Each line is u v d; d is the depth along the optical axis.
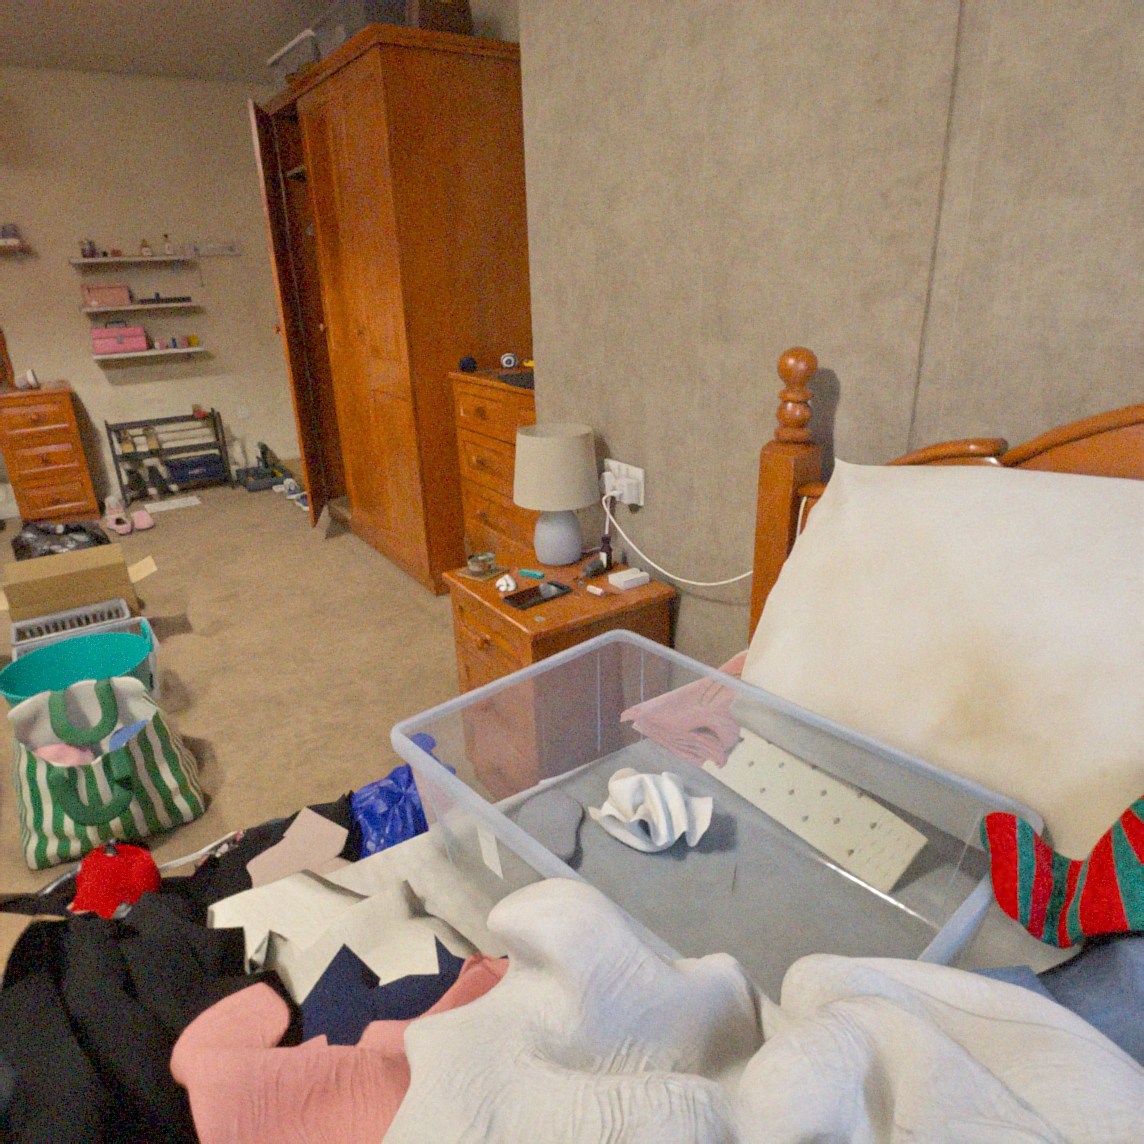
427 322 2.874
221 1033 0.575
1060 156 0.925
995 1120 0.376
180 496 4.846
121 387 4.661
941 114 1.032
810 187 1.230
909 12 1.033
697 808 0.982
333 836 1.441
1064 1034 0.456
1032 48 0.921
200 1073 0.501
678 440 1.638
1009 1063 0.441
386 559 3.679
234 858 1.558
